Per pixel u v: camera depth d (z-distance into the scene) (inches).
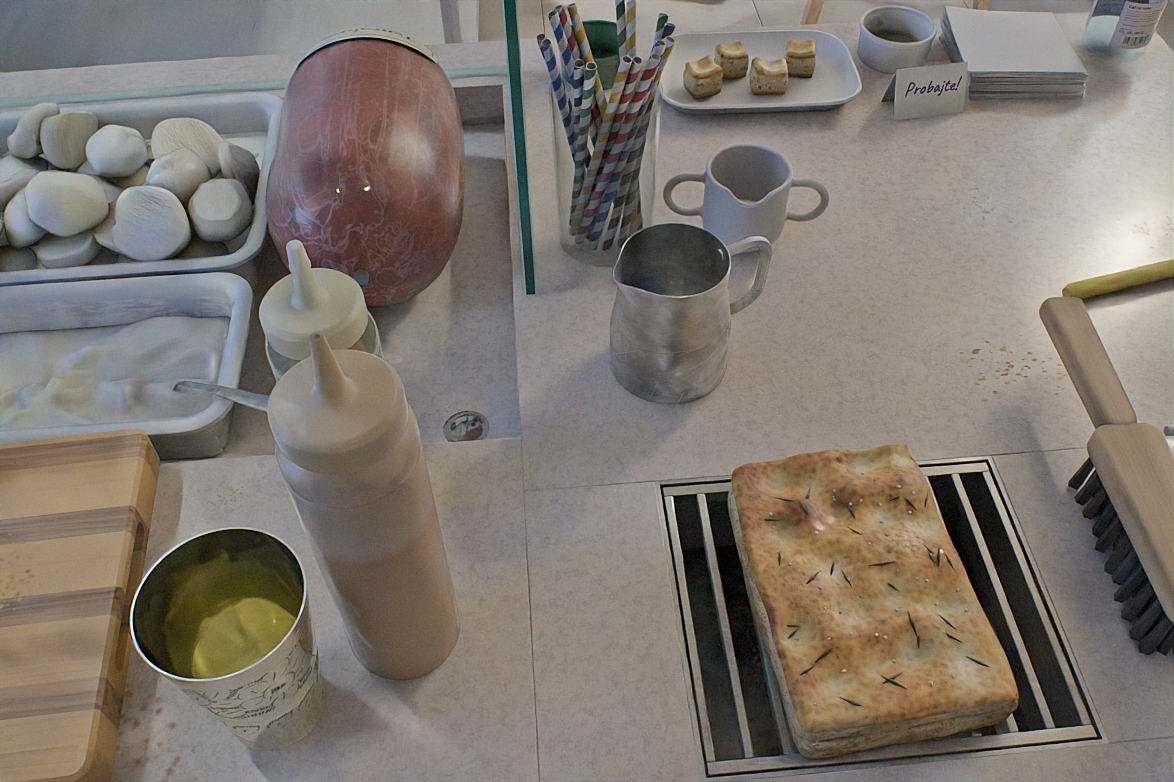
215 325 34.34
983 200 37.54
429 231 33.55
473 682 25.61
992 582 27.32
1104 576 27.32
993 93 41.53
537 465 29.96
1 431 30.22
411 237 33.13
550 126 40.77
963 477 29.83
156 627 22.17
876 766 24.13
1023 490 29.17
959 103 40.92
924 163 38.99
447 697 25.36
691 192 37.99
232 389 30.56
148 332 34.00
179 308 34.67
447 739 24.67
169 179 36.05
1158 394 31.43
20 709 23.77
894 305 34.05
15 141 38.94
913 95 40.43
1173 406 31.11
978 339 33.01
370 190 32.31
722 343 30.40
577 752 24.43
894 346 32.85
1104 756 24.16
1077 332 29.75
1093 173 38.53
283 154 33.62
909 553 25.91
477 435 33.05
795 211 37.23
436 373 34.86
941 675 23.88
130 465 28.39
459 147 36.49
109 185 38.63
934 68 40.04
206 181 36.89
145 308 34.56
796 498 27.19
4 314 34.22
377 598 22.45
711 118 41.00
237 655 25.14
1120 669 25.59
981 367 32.23
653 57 29.68
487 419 33.54
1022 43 42.28
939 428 30.67
